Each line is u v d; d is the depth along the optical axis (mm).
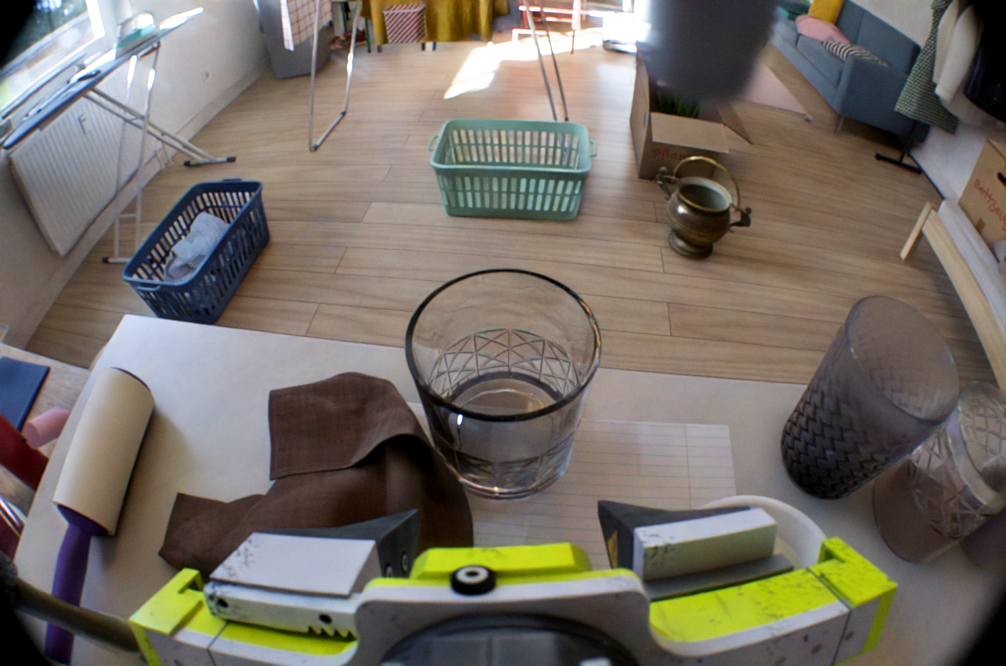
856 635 82
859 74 2264
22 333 1505
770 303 1664
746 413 297
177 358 325
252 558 110
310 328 1595
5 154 1237
